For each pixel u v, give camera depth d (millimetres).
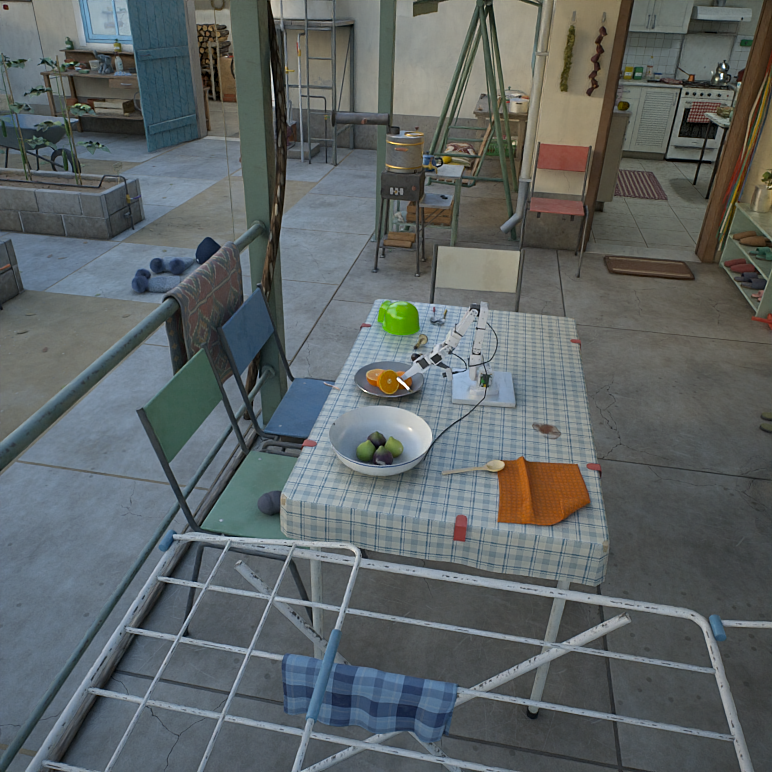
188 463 2846
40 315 4058
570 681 1994
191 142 8599
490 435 1793
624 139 5989
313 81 8206
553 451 1738
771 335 4105
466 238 5549
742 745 894
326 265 4915
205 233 5474
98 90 8748
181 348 2125
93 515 2553
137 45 7393
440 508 1535
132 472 2783
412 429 1740
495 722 1875
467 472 1652
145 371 3507
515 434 1800
